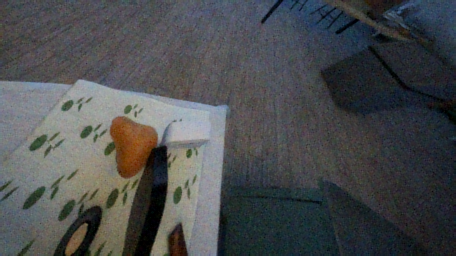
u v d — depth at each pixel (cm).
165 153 33.0
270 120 124.3
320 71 188.9
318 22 266.2
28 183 32.0
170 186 36.5
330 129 142.3
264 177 101.1
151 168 31.0
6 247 29.2
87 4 128.1
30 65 94.3
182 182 37.4
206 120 46.2
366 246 41.2
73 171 33.7
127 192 34.2
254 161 103.6
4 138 34.1
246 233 64.4
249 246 61.4
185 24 152.9
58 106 38.0
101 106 40.0
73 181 33.1
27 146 34.0
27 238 29.8
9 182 31.7
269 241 55.2
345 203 44.0
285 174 106.8
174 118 43.6
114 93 42.3
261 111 125.9
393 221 120.7
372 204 120.6
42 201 31.5
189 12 166.0
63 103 38.4
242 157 102.1
